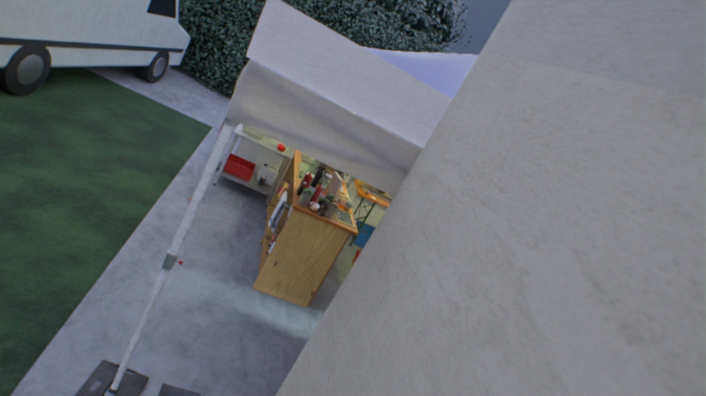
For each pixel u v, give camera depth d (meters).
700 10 0.904
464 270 1.283
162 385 2.802
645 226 0.817
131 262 3.623
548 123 1.209
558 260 0.974
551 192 1.085
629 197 0.874
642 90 0.956
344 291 2.111
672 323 0.704
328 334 2.069
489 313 1.108
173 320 3.298
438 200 1.614
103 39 6.143
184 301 3.533
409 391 1.284
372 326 1.681
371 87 1.891
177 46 8.337
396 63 3.415
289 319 4.005
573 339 0.857
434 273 1.429
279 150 5.616
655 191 0.828
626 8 1.113
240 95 1.977
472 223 1.347
